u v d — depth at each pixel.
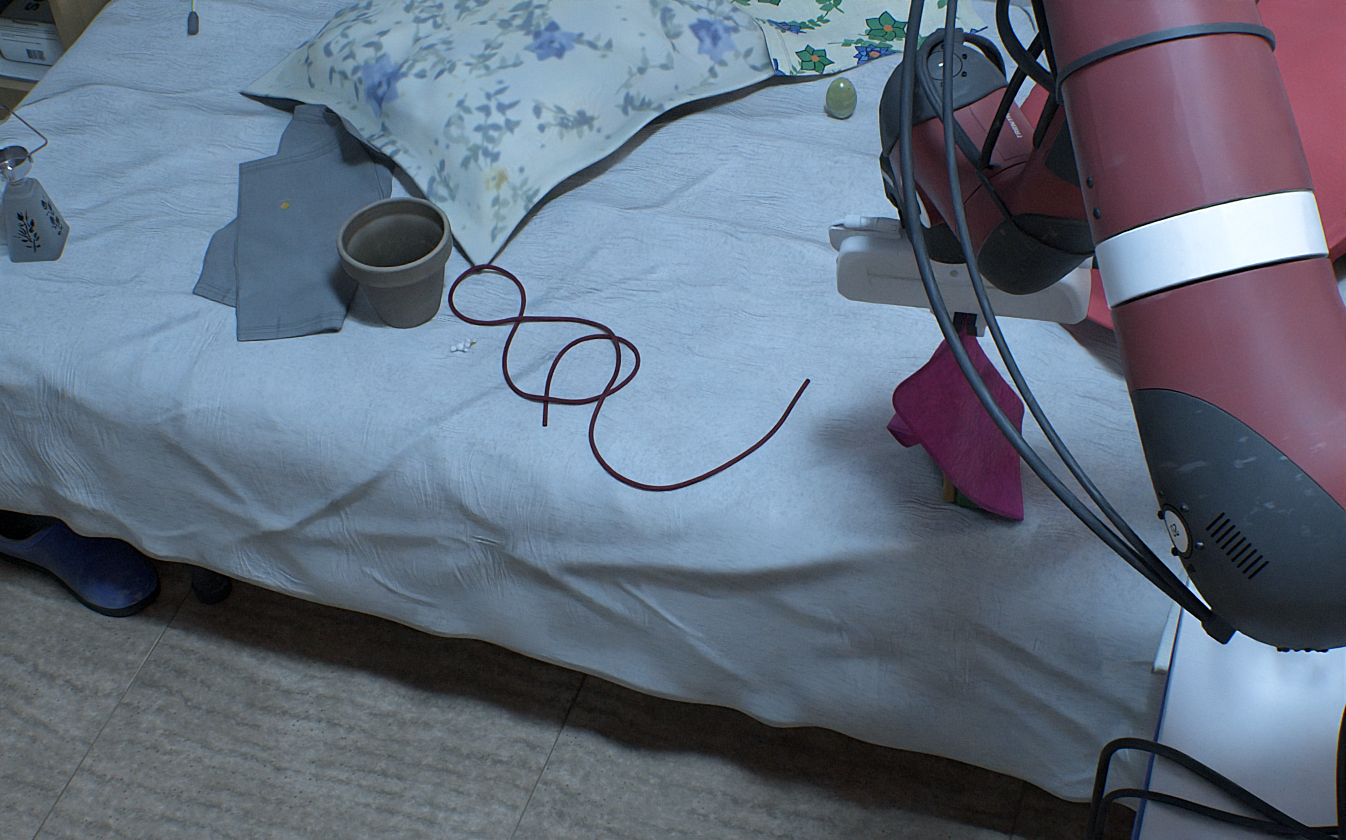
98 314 2.014
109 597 2.287
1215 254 0.872
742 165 2.101
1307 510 0.856
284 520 2.003
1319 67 1.732
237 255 2.032
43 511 2.168
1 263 2.084
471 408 1.882
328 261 2.022
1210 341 0.873
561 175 2.049
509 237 2.055
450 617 2.026
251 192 2.132
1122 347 0.918
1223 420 0.871
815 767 2.096
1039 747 1.847
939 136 1.327
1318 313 0.874
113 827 2.097
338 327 1.960
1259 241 0.871
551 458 1.840
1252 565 0.872
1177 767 1.189
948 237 1.438
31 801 2.127
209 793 2.121
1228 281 0.870
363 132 2.126
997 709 1.826
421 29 2.140
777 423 1.835
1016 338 1.877
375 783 2.118
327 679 2.222
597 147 2.087
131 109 2.234
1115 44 0.891
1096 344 1.868
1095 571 1.700
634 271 2.004
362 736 2.163
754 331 1.931
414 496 1.900
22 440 2.068
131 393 1.964
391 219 1.967
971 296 1.536
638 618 1.913
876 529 1.753
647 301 1.972
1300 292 0.872
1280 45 1.767
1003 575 1.719
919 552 1.740
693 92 2.143
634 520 1.820
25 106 2.289
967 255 1.029
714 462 1.812
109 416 1.987
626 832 2.055
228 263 2.033
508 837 2.059
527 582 1.939
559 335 1.946
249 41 2.338
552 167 2.056
